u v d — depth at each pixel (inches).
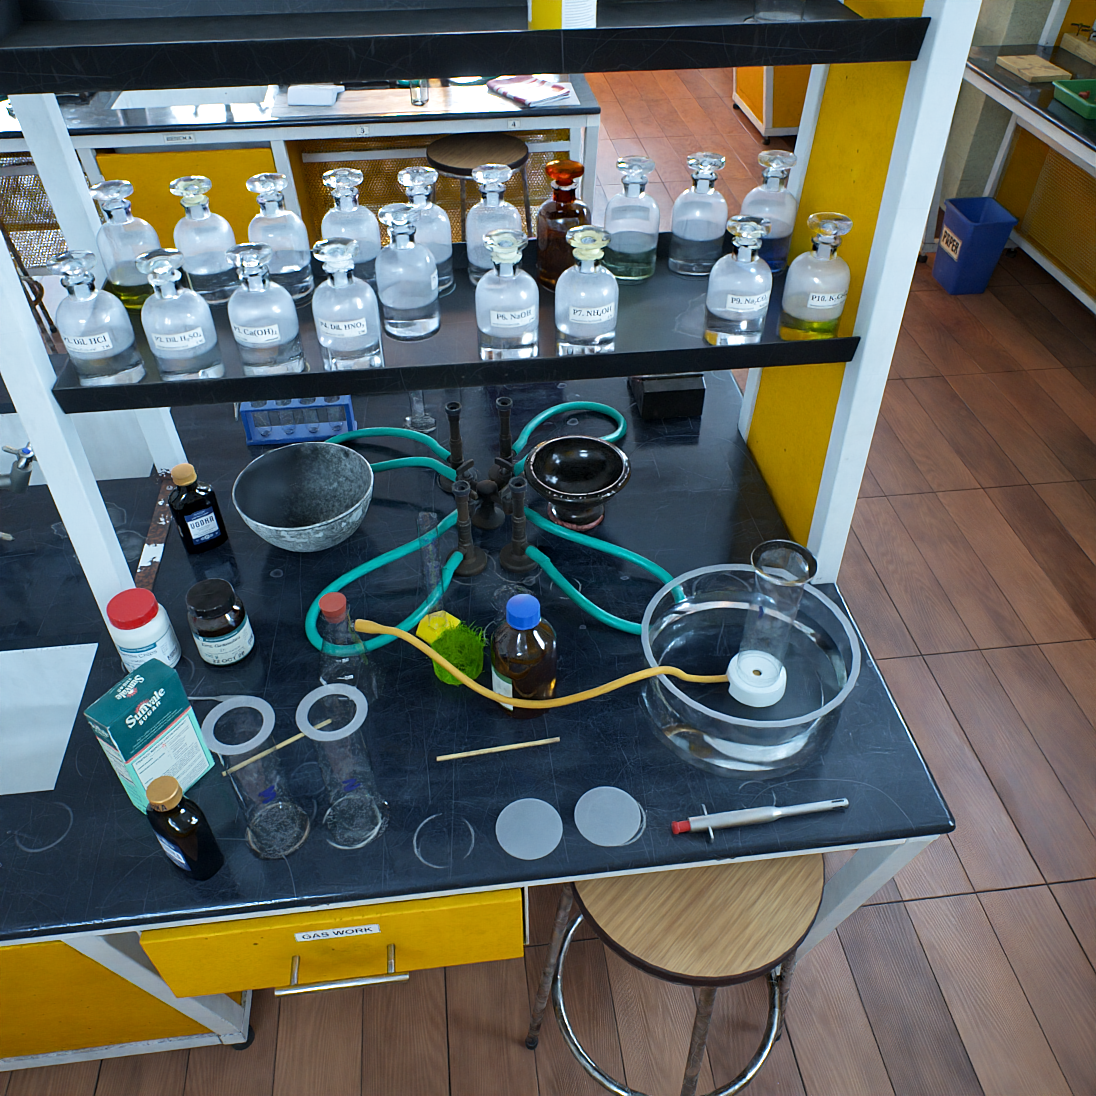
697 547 54.44
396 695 46.47
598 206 167.76
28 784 51.76
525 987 67.02
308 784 42.70
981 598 95.56
